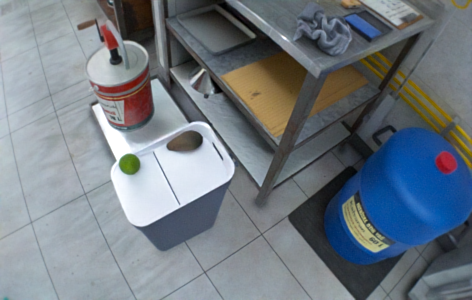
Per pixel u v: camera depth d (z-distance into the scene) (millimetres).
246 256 1172
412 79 1080
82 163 1313
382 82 1143
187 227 991
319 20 653
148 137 1404
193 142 836
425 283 1111
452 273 957
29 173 1238
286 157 948
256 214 1284
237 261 1156
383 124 1322
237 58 1153
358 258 1115
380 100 1276
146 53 1220
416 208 739
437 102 1022
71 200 1201
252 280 1117
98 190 1249
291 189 1375
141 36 1732
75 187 1239
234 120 1394
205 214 975
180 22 1236
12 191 1171
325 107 1053
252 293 1087
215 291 1075
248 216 1276
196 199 774
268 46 1225
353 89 1127
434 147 846
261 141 1342
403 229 811
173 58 1546
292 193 1364
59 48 1762
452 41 860
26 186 1198
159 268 1098
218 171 856
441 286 1022
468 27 787
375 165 900
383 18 785
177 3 1279
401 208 773
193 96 1447
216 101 1448
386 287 1139
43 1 2104
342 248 1147
